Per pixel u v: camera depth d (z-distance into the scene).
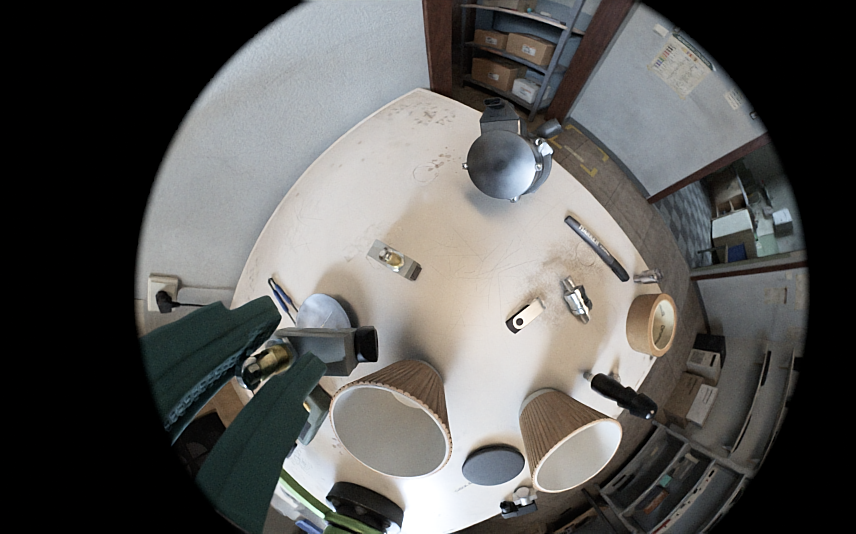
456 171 0.232
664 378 1.049
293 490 0.101
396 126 0.231
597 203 0.244
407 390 0.112
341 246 0.218
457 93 1.045
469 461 0.200
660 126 0.507
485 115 0.121
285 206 0.213
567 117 1.018
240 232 0.166
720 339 0.741
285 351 0.058
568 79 0.607
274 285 0.207
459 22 0.625
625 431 1.004
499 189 0.162
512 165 0.141
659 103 0.365
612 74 0.432
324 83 0.109
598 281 0.237
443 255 0.226
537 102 0.853
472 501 0.209
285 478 0.108
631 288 0.242
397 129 0.231
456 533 0.862
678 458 0.499
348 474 0.197
